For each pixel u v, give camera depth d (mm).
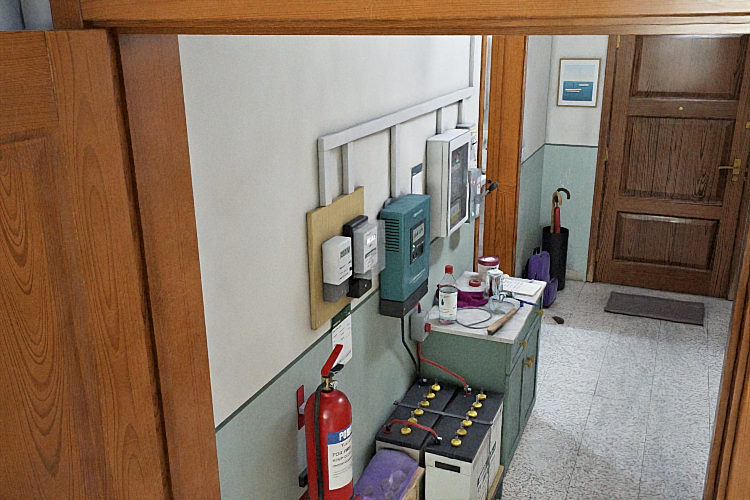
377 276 2703
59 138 1033
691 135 5202
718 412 935
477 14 855
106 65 1089
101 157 1103
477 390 3129
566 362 4499
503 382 3124
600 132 5431
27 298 1022
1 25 1126
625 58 5222
